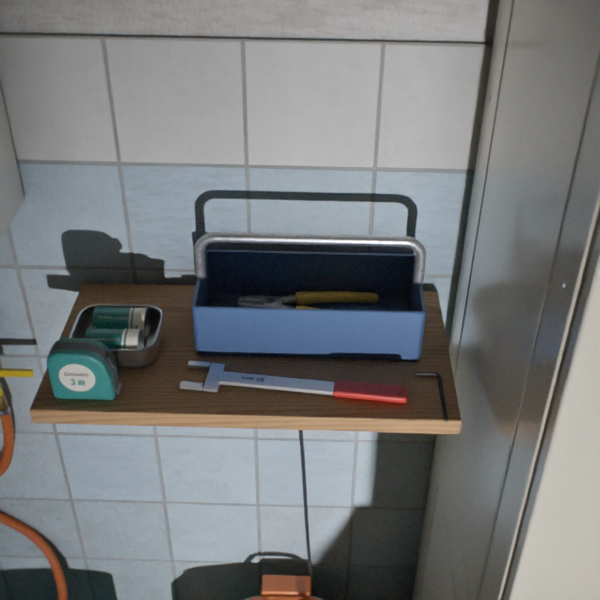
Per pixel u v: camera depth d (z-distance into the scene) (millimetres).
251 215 1012
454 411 887
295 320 921
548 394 636
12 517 1358
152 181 988
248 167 975
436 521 1187
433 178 976
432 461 1241
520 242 734
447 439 1107
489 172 875
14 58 903
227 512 1337
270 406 889
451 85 909
